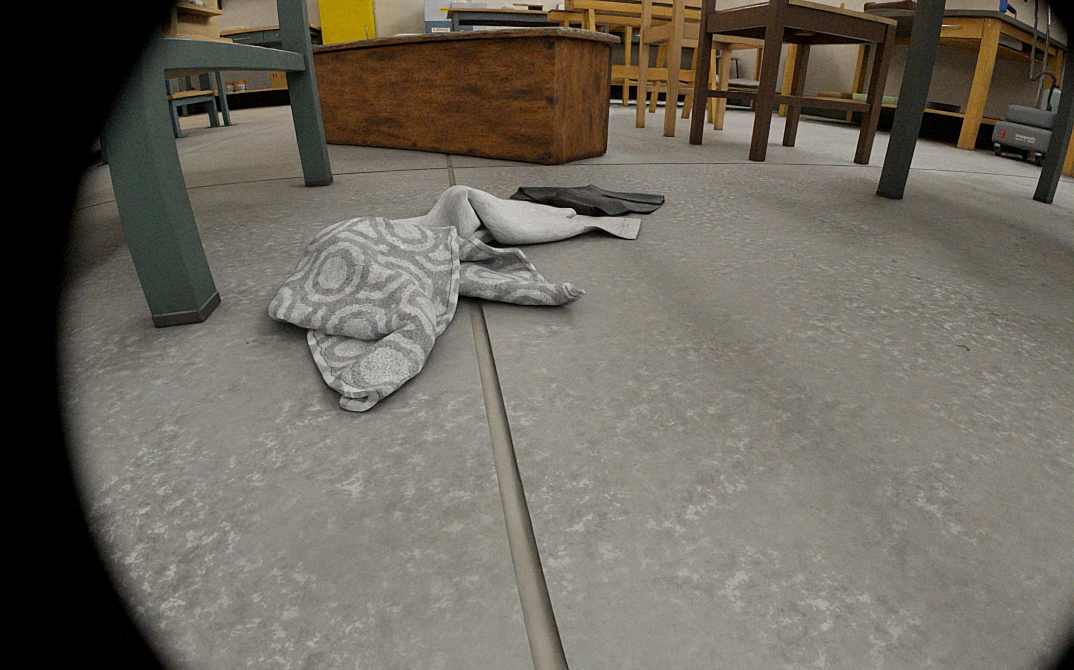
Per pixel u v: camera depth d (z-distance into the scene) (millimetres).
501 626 180
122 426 263
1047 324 452
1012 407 319
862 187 1086
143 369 320
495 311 426
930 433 293
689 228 692
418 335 336
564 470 257
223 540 202
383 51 1242
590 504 237
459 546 212
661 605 191
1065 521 225
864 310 459
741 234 675
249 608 175
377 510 227
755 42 1789
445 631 176
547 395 317
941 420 305
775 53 1222
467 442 273
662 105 4898
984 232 785
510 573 201
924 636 176
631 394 321
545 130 1108
